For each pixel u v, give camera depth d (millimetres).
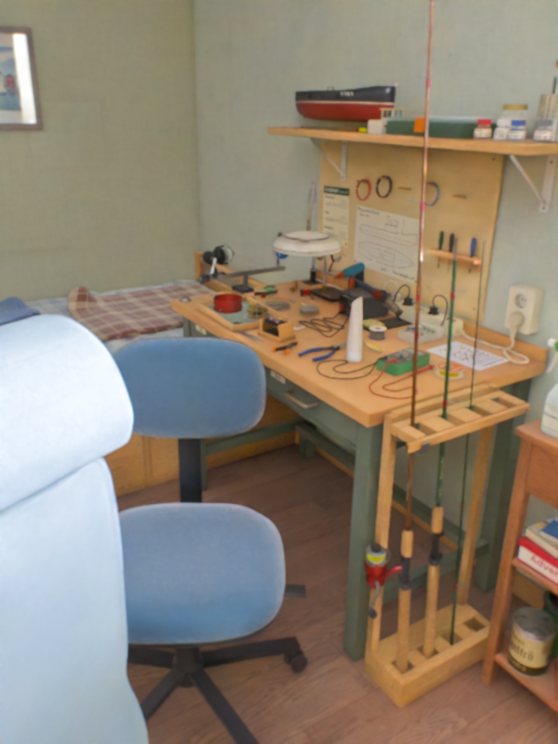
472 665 1724
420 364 1659
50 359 471
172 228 3223
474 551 1889
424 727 1551
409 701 1610
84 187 2935
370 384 1556
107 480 538
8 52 2594
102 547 543
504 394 1565
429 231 1978
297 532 2247
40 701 527
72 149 2855
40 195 2846
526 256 1722
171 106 3025
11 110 2666
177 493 2463
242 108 2752
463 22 1747
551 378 1731
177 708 1593
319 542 2197
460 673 1699
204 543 1463
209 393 1542
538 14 1565
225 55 2784
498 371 1650
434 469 2183
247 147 2779
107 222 3041
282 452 2759
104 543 545
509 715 1584
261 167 2717
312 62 2307
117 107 2899
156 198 3130
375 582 1516
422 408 1466
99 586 552
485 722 1566
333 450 2422
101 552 542
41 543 468
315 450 2768
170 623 1259
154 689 1503
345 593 1971
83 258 3036
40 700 526
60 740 594
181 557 1420
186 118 3081
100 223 3025
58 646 520
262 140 2671
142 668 1703
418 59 1901
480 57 1723
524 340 1779
